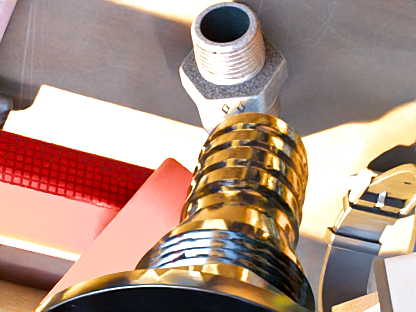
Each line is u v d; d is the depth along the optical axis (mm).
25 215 362
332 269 431
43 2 351
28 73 377
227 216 181
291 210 195
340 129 399
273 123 210
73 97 387
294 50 367
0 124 378
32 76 378
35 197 367
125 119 396
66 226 366
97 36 363
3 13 346
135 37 363
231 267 155
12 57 371
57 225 365
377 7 351
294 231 196
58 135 403
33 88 383
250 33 333
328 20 356
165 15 355
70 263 471
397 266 150
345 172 419
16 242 357
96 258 355
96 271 353
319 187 427
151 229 370
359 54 368
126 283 143
